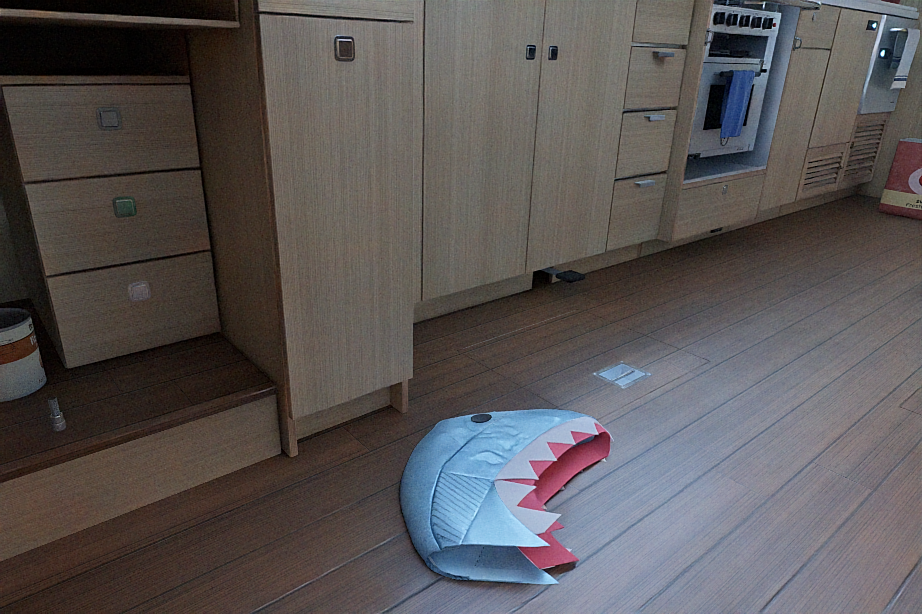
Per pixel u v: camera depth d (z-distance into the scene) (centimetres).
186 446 96.7
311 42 85.4
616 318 169.1
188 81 102.7
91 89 94.5
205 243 112.8
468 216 154.7
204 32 95.1
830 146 284.2
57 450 84.7
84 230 99.8
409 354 115.4
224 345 115.9
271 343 102.3
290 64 84.5
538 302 178.4
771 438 117.2
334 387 106.6
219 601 79.3
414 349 148.0
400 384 119.5
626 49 173.2
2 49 112.5
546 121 161.9
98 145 97.3
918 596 83.2
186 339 116.2
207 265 114.3
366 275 103.5
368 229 101.0
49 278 98.8
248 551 87.3
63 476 86.2
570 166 173.4
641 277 201.3
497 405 125.5
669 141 200.6
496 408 124.4
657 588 83.3
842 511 98.6
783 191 267.5
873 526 95.6
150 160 102.7
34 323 122.5
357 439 113.2
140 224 104.8
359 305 104.5
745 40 225.3
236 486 100.1
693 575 85.5
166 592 80.4
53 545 87.3
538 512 89.4
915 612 80.8
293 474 103.4
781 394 132.9
